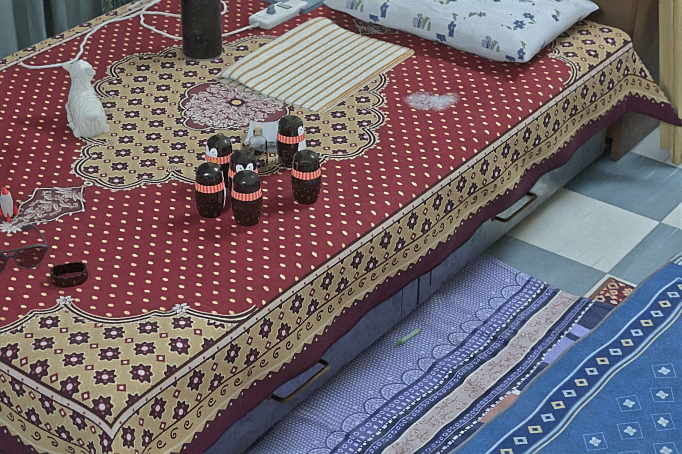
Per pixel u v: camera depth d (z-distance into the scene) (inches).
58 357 90.31
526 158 124.83
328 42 133.73
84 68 117.15
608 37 136.05
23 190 108.97
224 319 94.62
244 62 127.35
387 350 118.34
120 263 100.12
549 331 120.81
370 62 129.90
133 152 114.58
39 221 105.03
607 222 137.07
